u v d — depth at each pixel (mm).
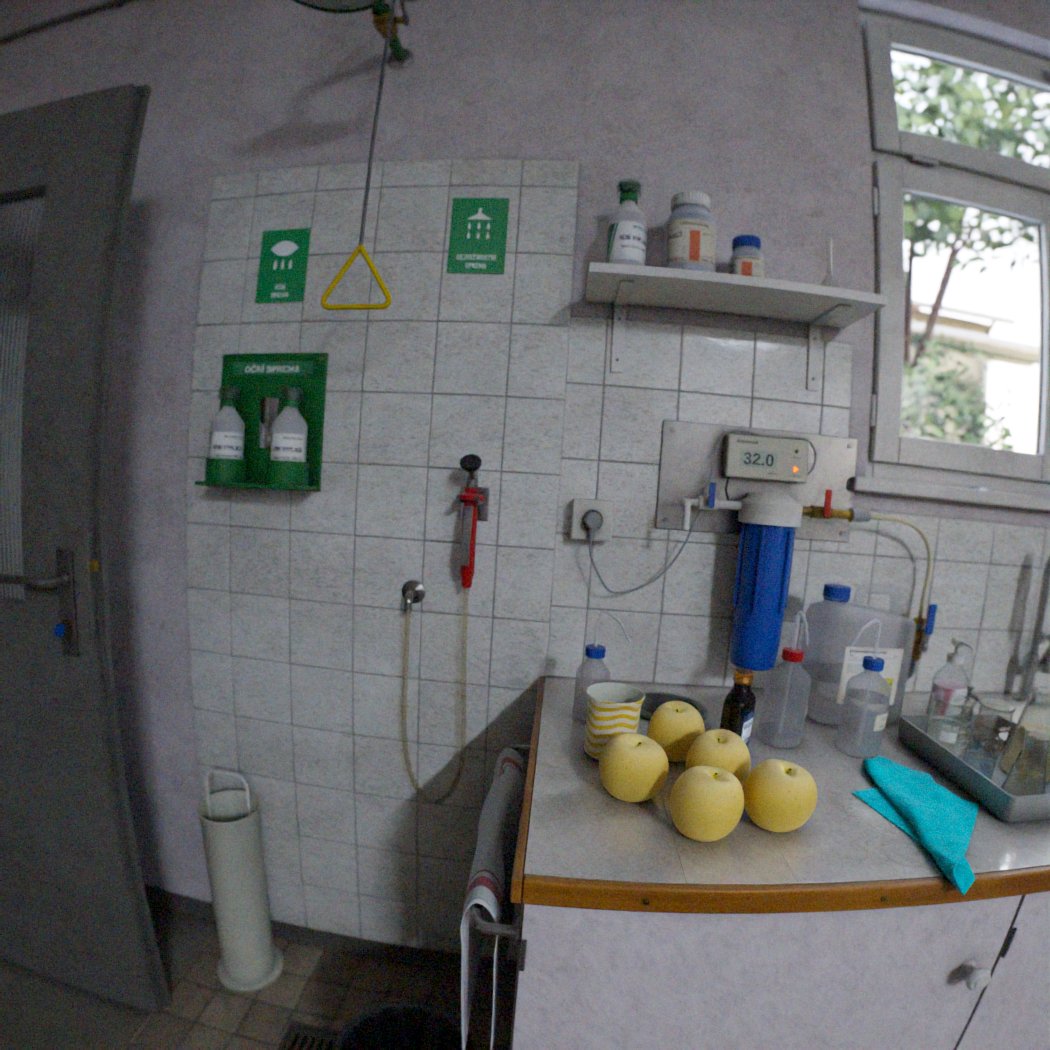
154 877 1312
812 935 536
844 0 971
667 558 1123
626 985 557
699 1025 558
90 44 1095
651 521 1118
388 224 1094
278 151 1099
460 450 1130
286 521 1171
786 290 896
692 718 789
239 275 1125
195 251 1134
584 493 1122
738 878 533
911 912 526
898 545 1086
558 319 1091
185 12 1073
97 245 805
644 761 664
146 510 1201
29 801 921
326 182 1092
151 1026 940
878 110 1038
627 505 1119
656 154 1049
